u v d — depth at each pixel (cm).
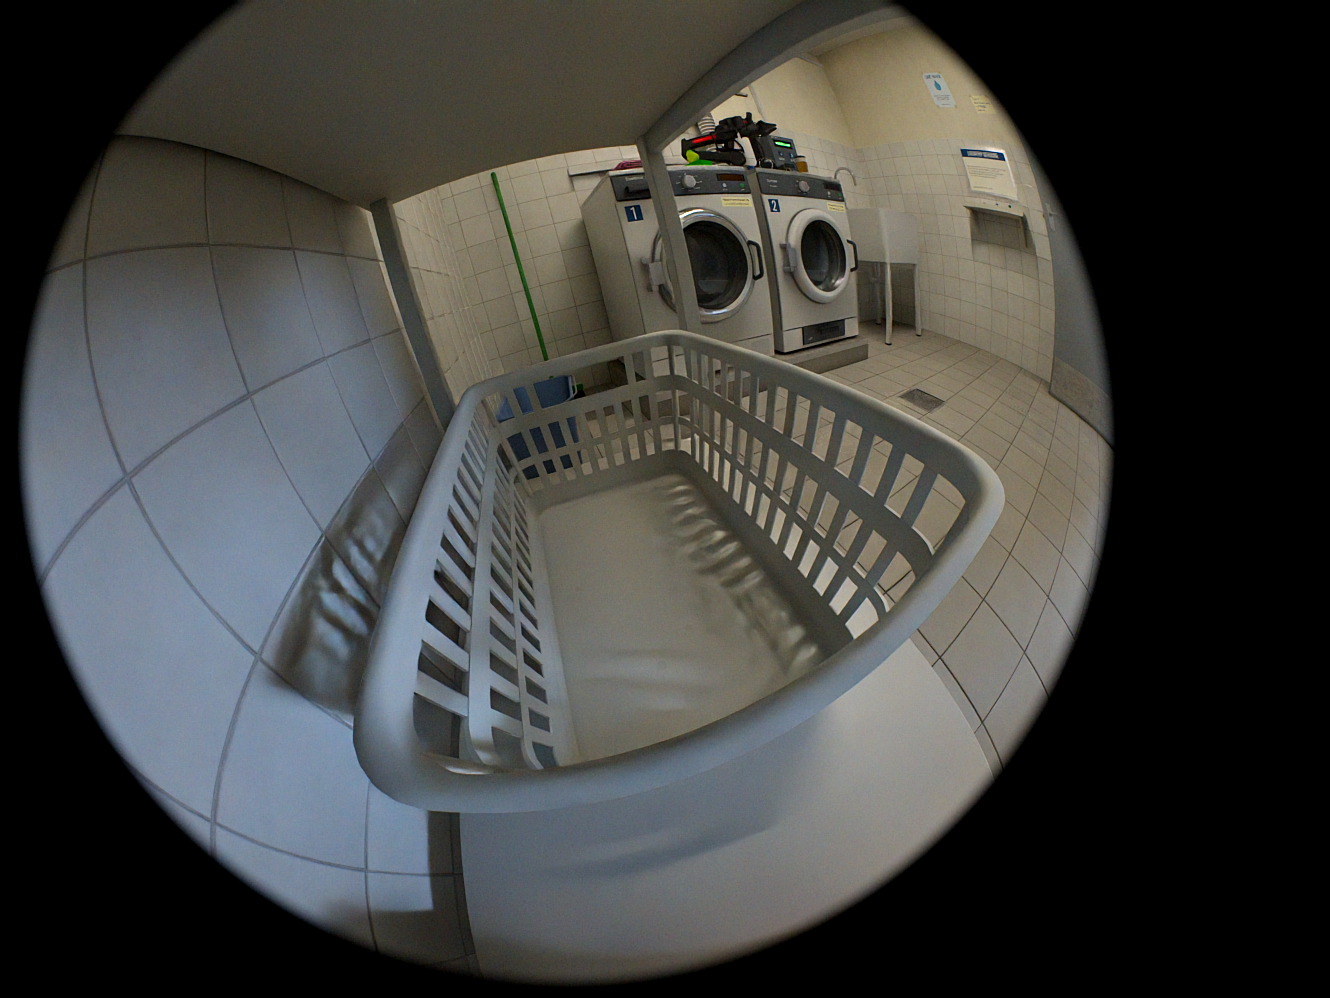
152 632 6.1
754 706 7.5
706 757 6.5
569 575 47.5
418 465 57.1
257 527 19.3
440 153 37.8
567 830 16.5
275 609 18.0
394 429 51.3
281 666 15.7
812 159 141.9
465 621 21.5
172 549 10.2
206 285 15.5
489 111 29.7
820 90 111.7
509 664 24.3
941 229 99.0
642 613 38.5
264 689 12.9
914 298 154.2
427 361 59.5
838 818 8.1
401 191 46.6
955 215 79.5
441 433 74.3
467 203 143.7
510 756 25.0
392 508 43.7
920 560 14.7
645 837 14.5
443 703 14.2
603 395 58.2
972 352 102.9
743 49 15.8
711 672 28.7
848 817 7.5
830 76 98.8
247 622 14.6
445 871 12.7
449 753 29.8
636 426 60.6
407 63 15.0
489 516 37.1
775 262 114.9
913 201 111.3
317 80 11.3
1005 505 33.9
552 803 6.2
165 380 11.7
